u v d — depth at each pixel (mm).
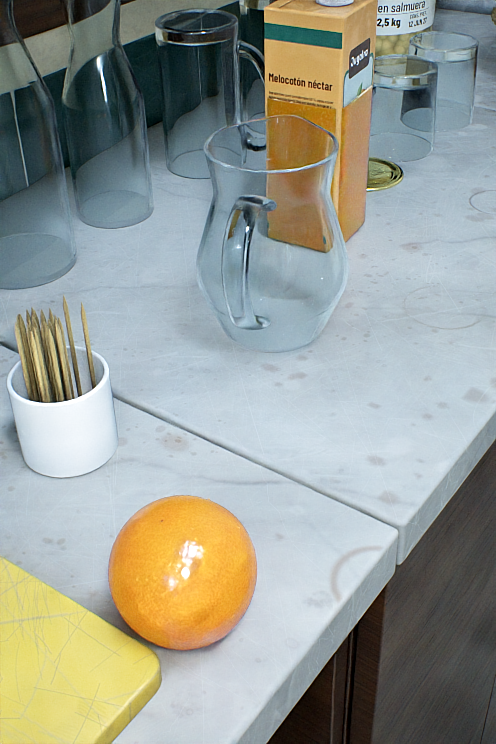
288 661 472
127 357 694
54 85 937
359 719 689
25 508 566
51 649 463
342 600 504
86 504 568
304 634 485
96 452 584
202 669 469
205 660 473
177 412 639
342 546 535
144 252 826
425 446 605
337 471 587
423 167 962
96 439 580
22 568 527
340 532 544
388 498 566
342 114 747
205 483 580
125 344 708
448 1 1434
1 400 654
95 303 758
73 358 595
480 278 777
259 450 605
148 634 448
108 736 431
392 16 1161
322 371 674
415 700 771
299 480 587
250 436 617
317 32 715
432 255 810
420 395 649
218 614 442
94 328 727
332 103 741
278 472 595
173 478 585
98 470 592
